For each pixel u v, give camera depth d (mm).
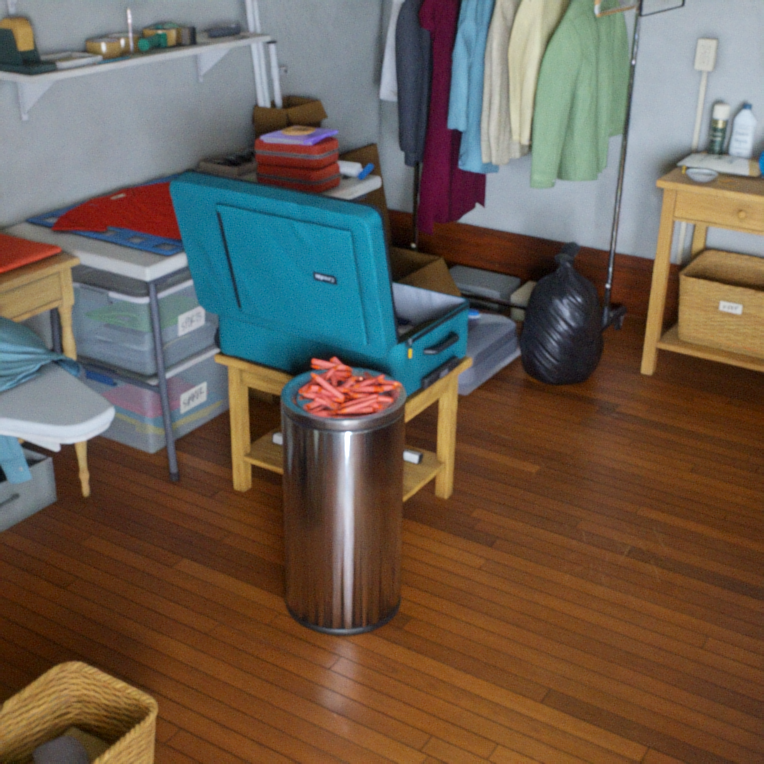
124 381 3396
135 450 3615
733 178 3941
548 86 3910
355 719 2494
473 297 4737
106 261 3099
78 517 3240
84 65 3270
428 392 3013
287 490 2680
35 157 3435
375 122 5075
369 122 5031
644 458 3624
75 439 1851
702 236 4402
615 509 3332
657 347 4195
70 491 3373
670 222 3963
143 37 3620
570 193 4736
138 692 2288
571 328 3952
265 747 2410
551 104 3940
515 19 3957
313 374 2604
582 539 3180
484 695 2573
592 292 4015
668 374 4233
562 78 3911
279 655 2691
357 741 2431
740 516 3308
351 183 3863
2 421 1855
